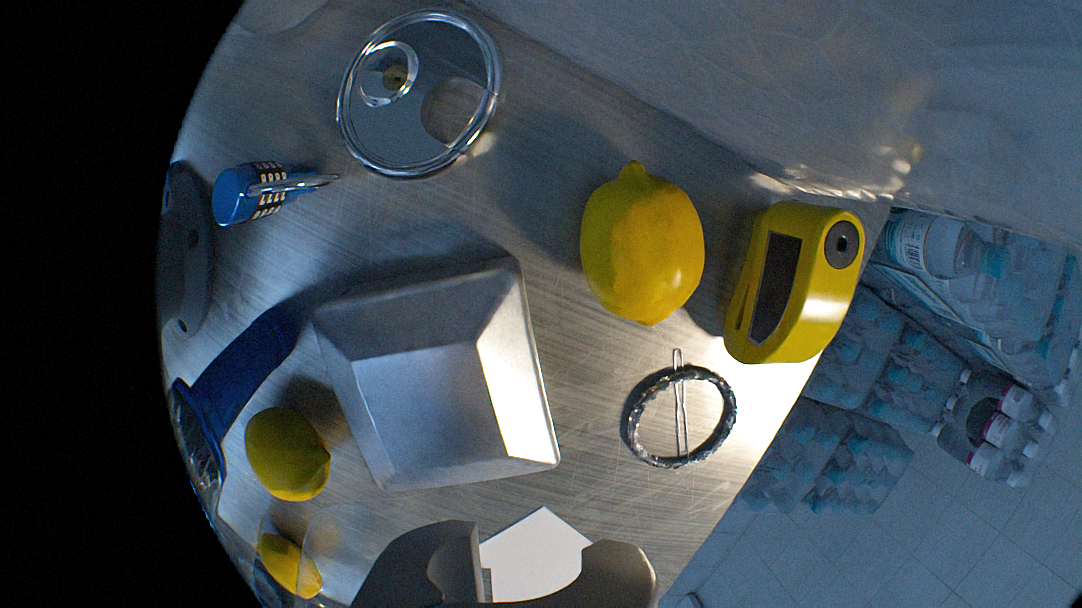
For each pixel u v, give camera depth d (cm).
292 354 16.2
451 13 13.2
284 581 12.8
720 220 22.8
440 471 16.9
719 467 27.7
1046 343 41.3
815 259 17.9
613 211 16.3
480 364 16.2
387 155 14.3
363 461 19.0
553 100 18.3
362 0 13.0
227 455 14.3
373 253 17.1
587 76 18.5
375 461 16.0
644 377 23.8
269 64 11.4
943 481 94.8
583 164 19.6
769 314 20.5
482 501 22.3
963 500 86.2
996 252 29.4
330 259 16.2
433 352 15.4
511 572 24.4
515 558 24.1
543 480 23.4
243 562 47.4
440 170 15.2
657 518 27.2
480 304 16.3
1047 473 66.2
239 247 13.5
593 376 22.7
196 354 12.4
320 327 14.0
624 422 24.1
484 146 17.8
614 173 20.3
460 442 16.7
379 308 15.0
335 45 13.2
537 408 18.6
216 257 12.7
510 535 23.5
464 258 18.8
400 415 15.4
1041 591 45.3
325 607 73.7
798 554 125.2
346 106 12.8
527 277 20.1
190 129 8.3
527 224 19.5
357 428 15.5
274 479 12.4
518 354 17.5
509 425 17.5
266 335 13.1
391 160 14.4
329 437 17.9
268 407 15.9
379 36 12.3
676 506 27.4
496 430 17.1
